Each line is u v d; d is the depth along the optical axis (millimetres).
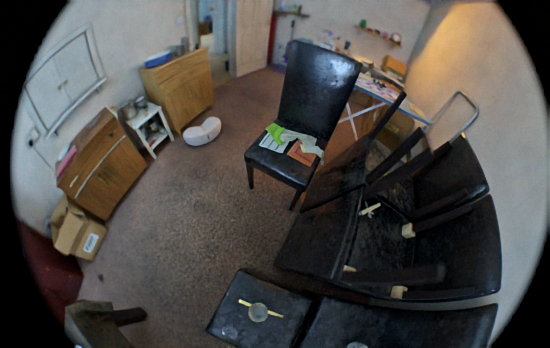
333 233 664
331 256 566
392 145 1661
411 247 639
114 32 467
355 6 1587
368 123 1842
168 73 1026
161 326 562
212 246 1033
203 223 1119
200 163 1424
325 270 536
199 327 655
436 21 837
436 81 1029
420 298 369
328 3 1732
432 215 635
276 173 940
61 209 407
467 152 488
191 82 1336
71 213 428
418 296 385
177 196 1201
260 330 468
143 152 1390
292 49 790
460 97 661
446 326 168
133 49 765
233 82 2407
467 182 448
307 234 881
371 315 495
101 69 564
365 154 838
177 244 981
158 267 838
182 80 1217
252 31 2017
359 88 922
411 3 1022
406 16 1270
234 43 1989
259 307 527
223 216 1180
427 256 519
